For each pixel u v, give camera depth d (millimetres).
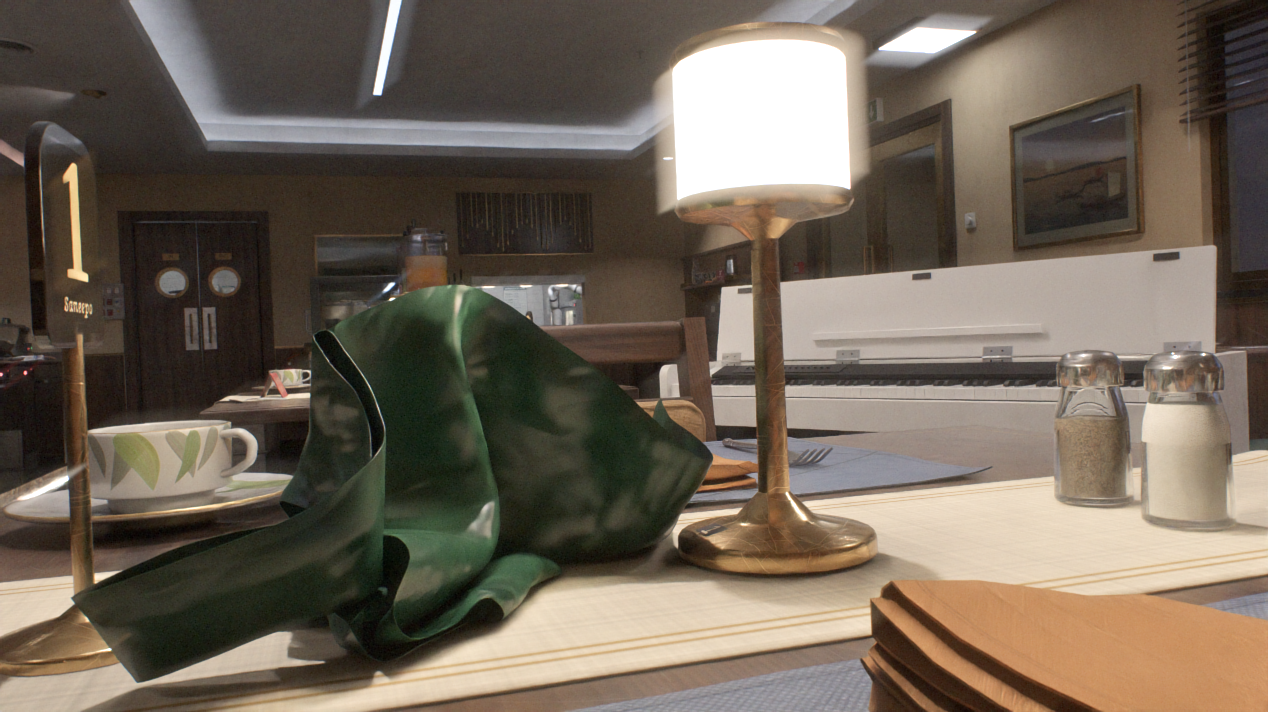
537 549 435
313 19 5142
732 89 414
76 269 349
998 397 2048
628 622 352
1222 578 377
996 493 588
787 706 262
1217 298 3809
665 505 431
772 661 307
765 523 436
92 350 7876
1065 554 429
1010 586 272
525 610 374
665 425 463
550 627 350
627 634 337
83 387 350
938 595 259
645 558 455
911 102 5774
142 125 6345
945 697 236
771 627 338
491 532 383
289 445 8331
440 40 5581
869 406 2248
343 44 5582
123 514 538
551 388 423
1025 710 209
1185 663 232
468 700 284
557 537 438
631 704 268
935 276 2390
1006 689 219
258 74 6111
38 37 4551
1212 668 228
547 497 438
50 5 4150
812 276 6990
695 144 428
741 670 300
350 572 308
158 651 299
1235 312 3767
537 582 400
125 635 293
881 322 2478
